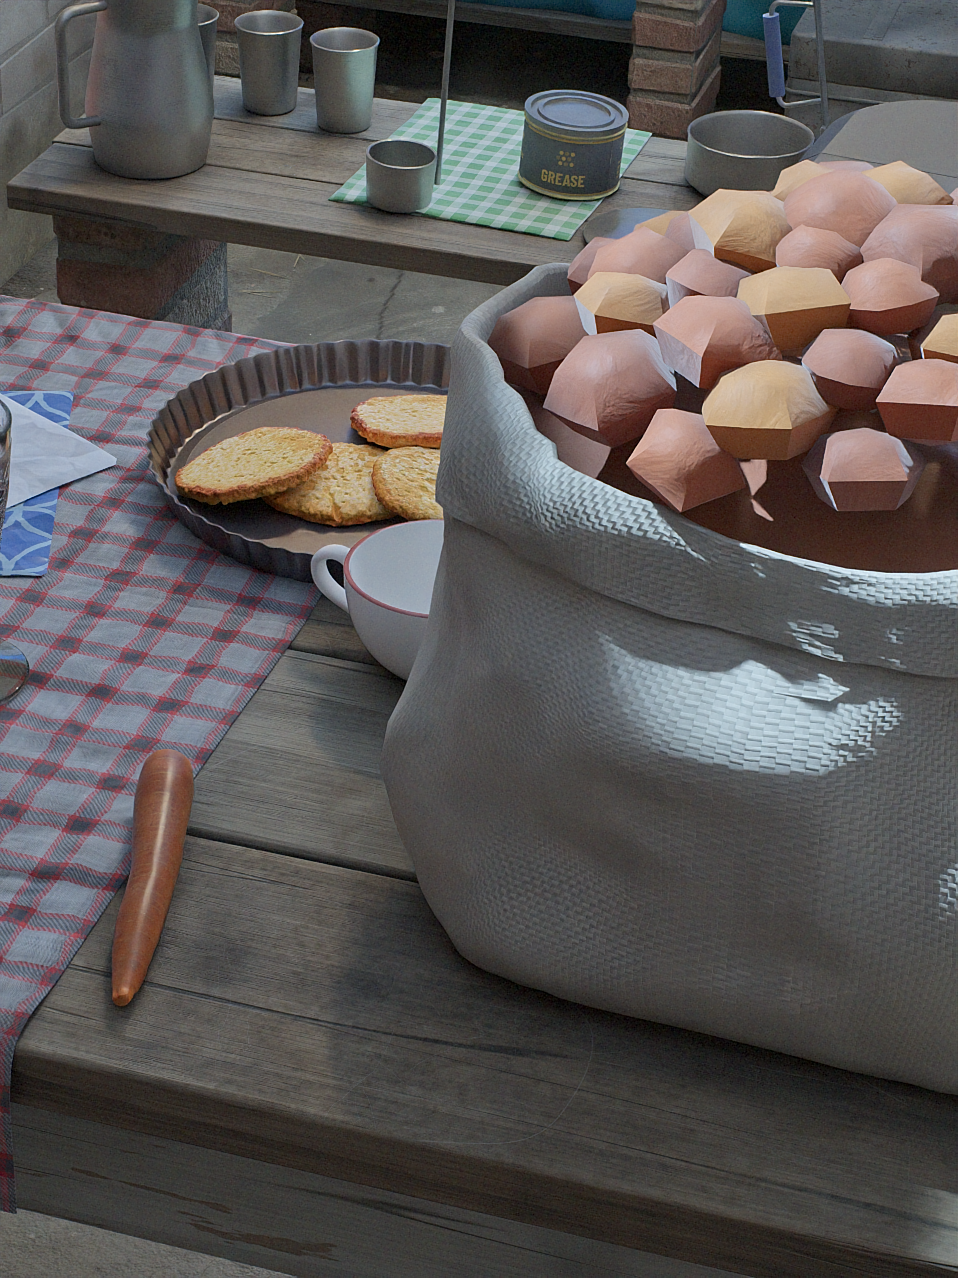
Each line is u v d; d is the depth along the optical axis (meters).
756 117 2.762
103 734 1.393
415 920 1.274
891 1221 1.116
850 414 1.153
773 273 1.089
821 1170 1.140
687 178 2.721
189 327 1.791
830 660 1.081
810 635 1.078
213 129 2.822
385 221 2.635
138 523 1.577
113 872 1.296
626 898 1.165
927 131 1.438
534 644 1.131
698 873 1.134
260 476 1.576
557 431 1.148
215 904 1.279
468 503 1.129
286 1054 1.190
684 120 4.382
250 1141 1.175
